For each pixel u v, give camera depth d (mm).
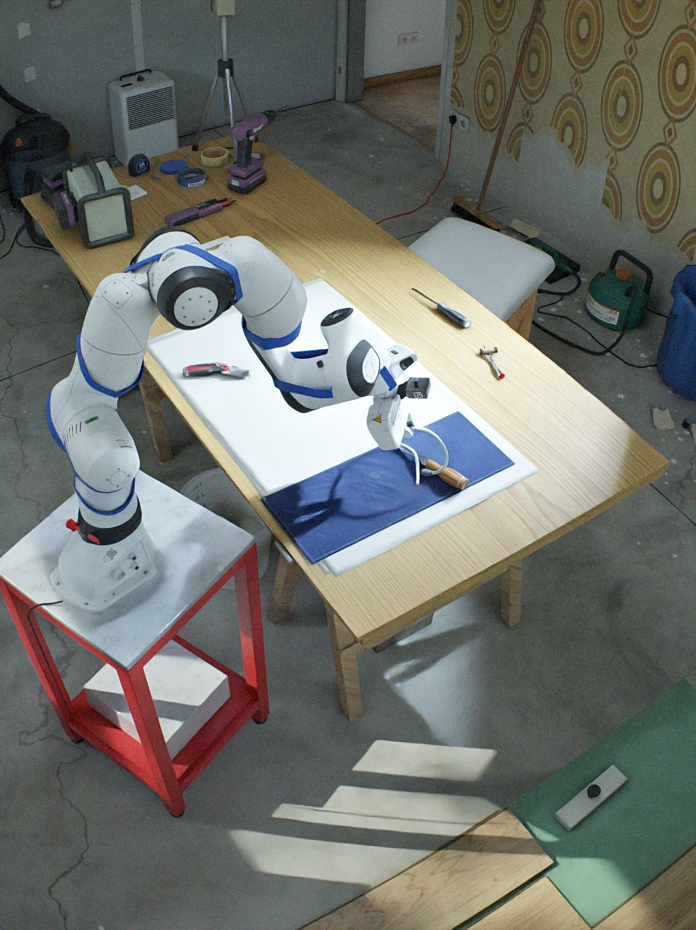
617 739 2317
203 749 2145
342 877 2055
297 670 2484
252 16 4526
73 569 1688
